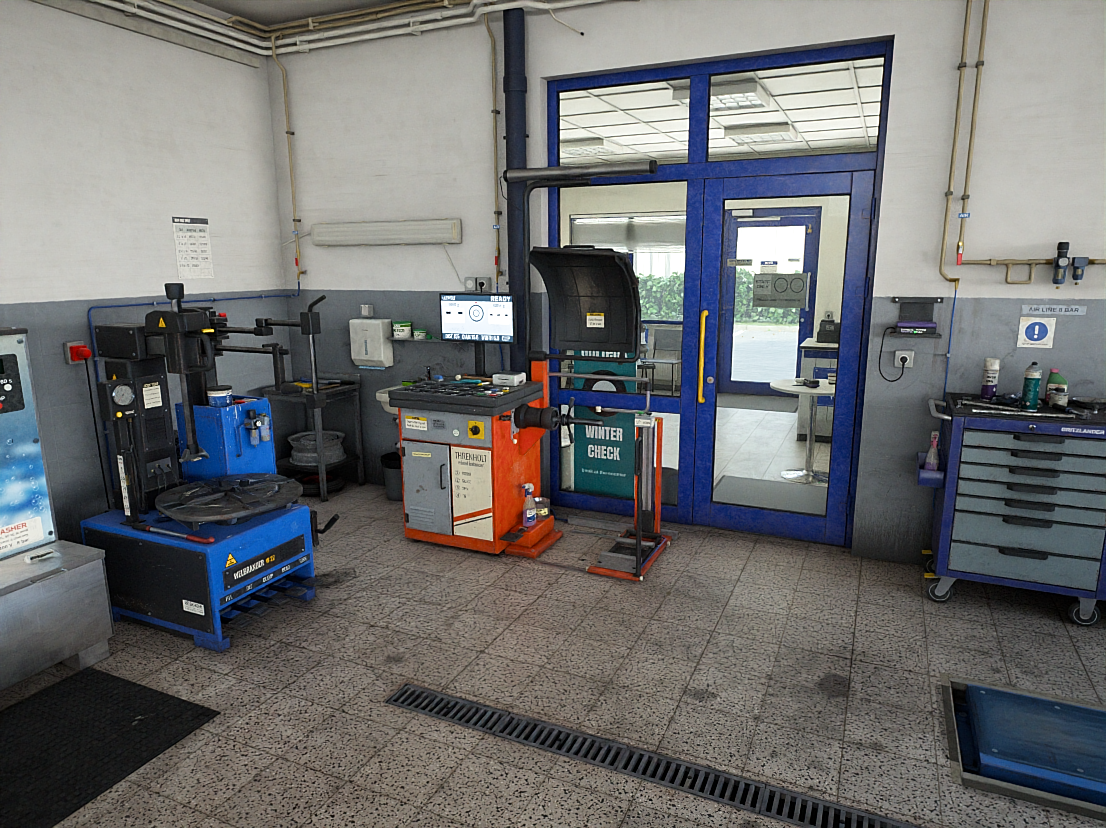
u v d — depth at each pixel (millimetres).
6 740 2654
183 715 2785
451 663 3145
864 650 3225
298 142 5348
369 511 5063
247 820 2270
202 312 3389
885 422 4043
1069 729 2633
